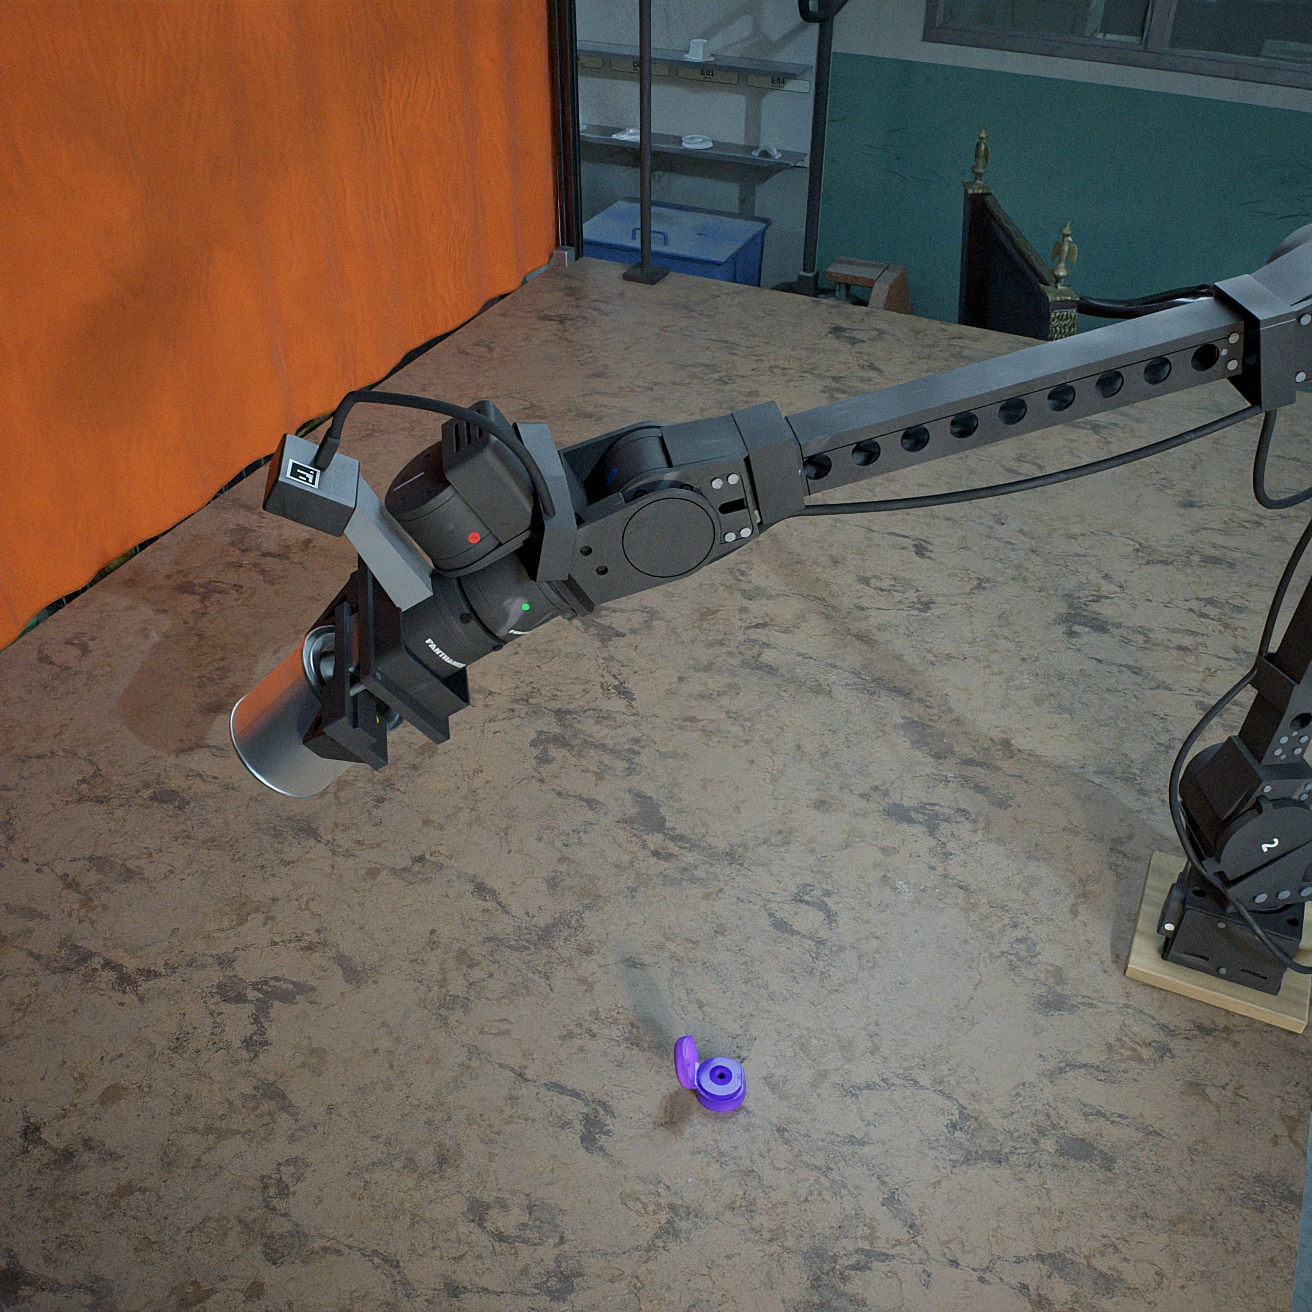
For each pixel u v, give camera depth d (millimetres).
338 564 1467
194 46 1368
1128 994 992
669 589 1428
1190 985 981
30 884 1079
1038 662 1325
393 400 614
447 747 1220
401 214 1802
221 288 1517
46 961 1014
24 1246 825
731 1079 913
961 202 3498
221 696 1279
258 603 1406
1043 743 1226
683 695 1282
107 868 1094
